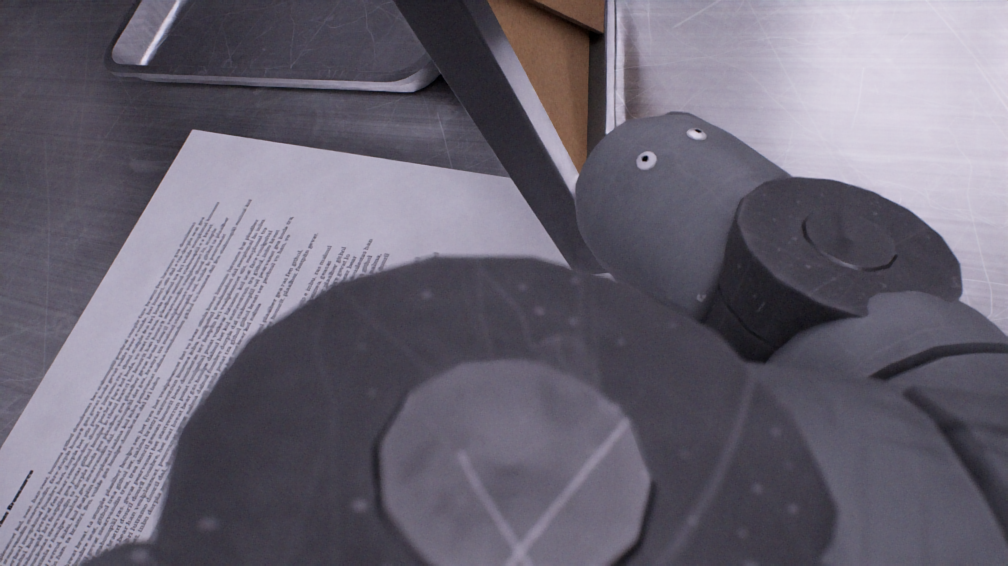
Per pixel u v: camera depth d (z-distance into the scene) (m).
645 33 0.390
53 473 0.409
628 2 0.404
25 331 0.469
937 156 0.307
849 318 0.097
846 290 0.099
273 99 0.479
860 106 0.328
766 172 0.120
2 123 0.586
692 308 0.116
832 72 0.340
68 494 0.399
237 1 0.538
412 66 0.406
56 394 0.434
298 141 0.453
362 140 0.433
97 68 0.570
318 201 0.424
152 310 0.435
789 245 0.105
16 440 0.430
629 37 0.393
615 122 0.373
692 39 0.377
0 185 0.550
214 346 0.406
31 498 0.407
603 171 0.127
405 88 0.424
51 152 0.544
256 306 0.407
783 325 0.102
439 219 0.387
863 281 0.101
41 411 0.433
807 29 0.355
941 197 0.299
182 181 0.476
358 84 0.420
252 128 0.474
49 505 0.400
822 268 0.102
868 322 0.095
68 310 0.463
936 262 0.106
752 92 0.351
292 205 0.431
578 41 0.356
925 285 0.102
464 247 0.373
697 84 0.365
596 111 0.358
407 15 0.210
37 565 0.386
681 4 0.390
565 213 0.296
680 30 0.383
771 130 0.339
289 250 0.416
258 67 0.496
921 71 0.325
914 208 0.301
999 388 0.088
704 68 0.367
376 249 0.394
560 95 0.316
